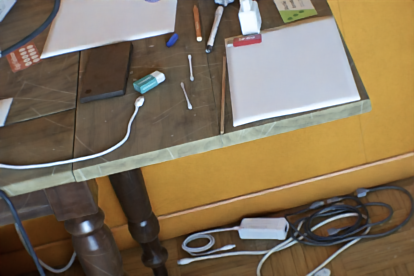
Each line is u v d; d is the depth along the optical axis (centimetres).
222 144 129.7
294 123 128.7
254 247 219.2
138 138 132.9
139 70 148.7
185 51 150.2
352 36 204.6
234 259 217.4
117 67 149.3
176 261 221.6
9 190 131.3
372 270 203.6
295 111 129.1
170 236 228.5
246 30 149.1
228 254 218.5
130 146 131.7
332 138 218.6
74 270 227.4
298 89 133.3
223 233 225.9
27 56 162.1
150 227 207.2
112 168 130.5
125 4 169.8
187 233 228.5
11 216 145.8
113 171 130.8
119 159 129.8
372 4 200.8
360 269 204.7
